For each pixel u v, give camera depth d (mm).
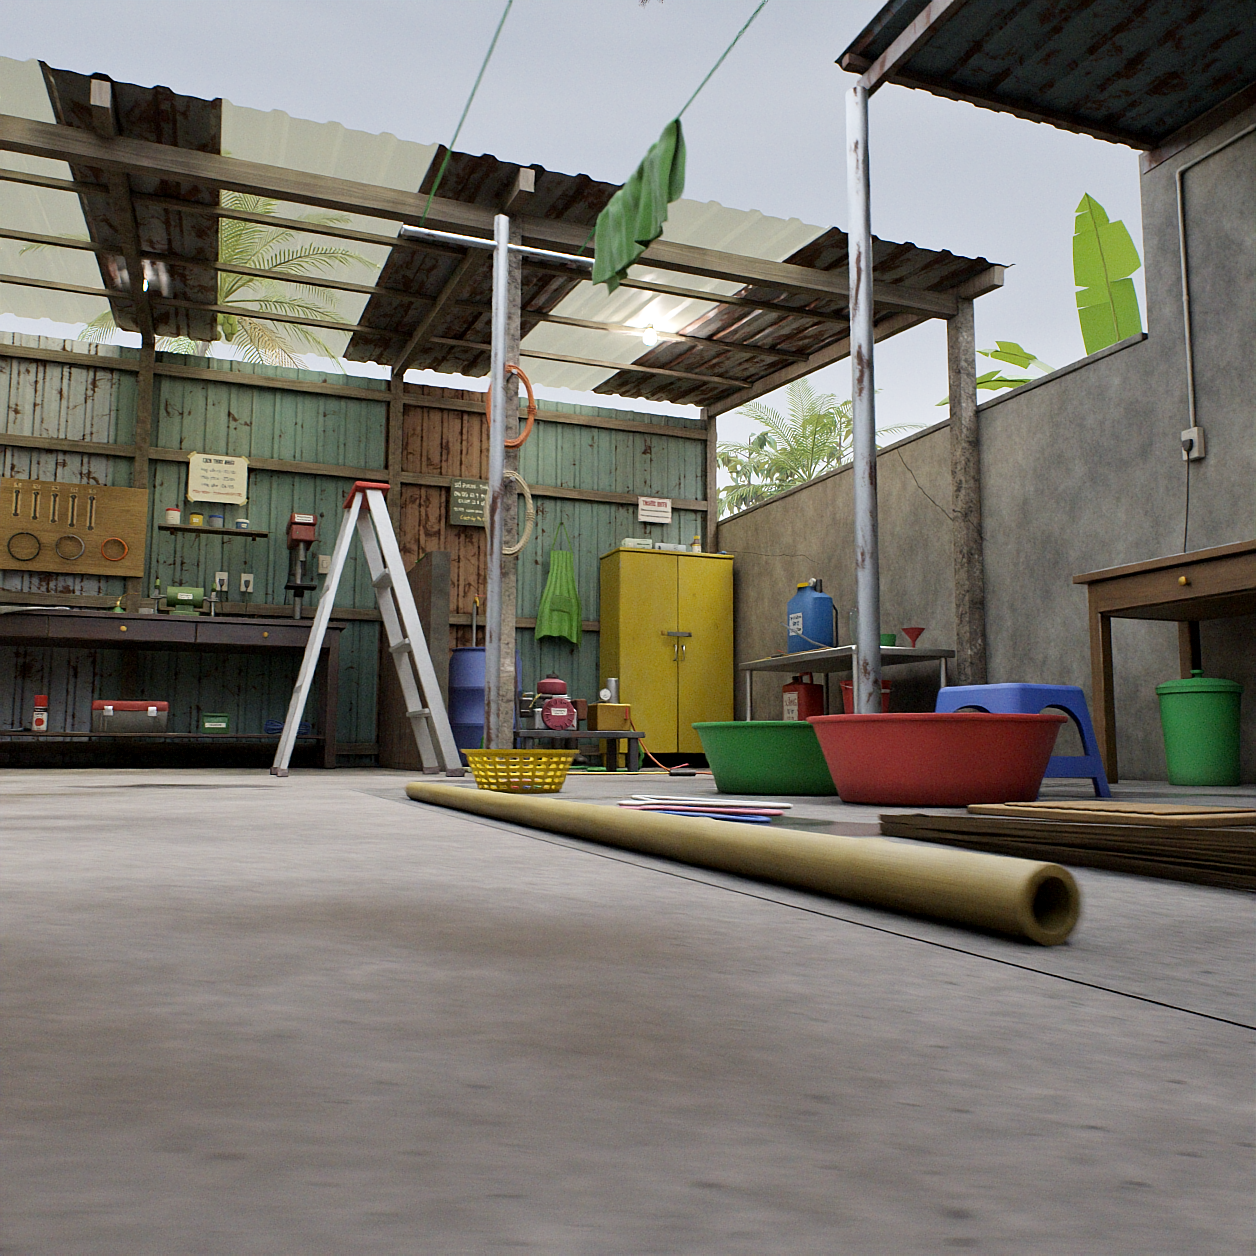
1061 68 4027
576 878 878
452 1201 246
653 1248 223
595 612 7745
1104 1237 229
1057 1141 286
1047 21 3744
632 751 4954
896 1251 222
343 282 5798
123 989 463
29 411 6557
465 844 1196
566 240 4686
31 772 4923
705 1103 316
